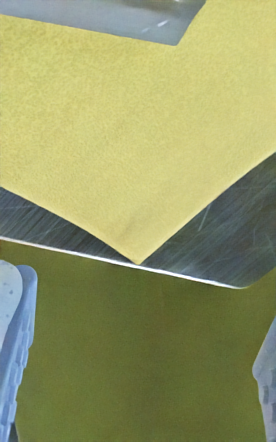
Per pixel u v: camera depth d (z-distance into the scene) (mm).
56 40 174
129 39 184
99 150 219
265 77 222
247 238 323
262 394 92
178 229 285
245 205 294
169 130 225
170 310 680
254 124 242
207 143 240
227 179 266
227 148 248
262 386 93
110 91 198
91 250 273
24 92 184
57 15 160
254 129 244
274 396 89
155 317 713
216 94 219
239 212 297
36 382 815
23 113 191
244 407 597
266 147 258
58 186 226
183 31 181
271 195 296
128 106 207
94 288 786
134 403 704
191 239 301
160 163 239
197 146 239
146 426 686
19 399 828
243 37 202
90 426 738
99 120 206
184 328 662
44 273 854
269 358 93
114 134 215
